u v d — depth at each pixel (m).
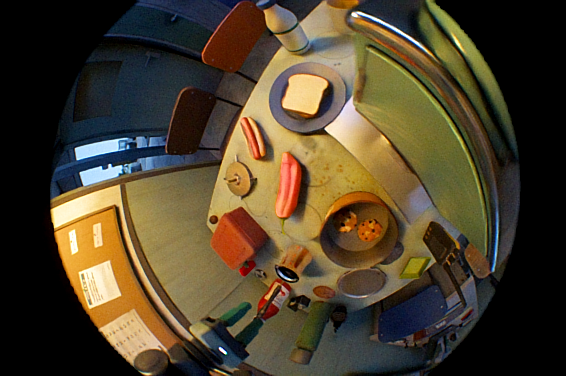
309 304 0.420
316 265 0.360
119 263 0.162
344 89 0.217
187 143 0.594
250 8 0.206
